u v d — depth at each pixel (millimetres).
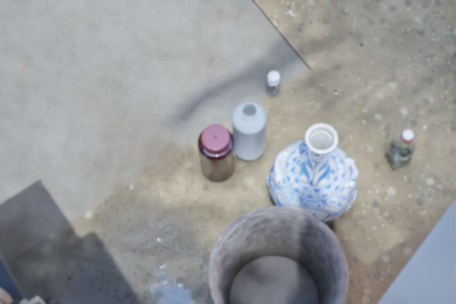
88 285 1920
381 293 1897
